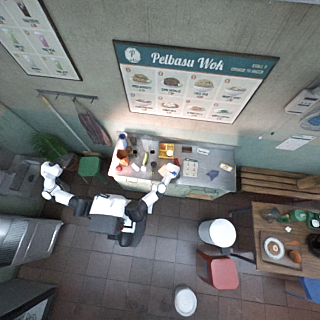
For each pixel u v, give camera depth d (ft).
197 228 8.141
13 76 4.496
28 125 6.890
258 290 7.239
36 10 2.885
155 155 6.395
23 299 5.584
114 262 7.545
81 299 7.010
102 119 5.842
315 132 4.969
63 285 7.184
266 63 3.203
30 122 6.736
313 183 6.797
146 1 2.615
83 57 3.679
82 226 8.099
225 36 2.922
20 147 6.649
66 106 5.422
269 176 7.702
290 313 6.955
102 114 5.566
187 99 4.343
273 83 3.647
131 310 6.900
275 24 2.668
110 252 7.695
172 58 3.362
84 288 7.157
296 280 7.405
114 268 7.457
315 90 3.495
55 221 7.380
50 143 7.043
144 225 7.650
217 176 6.115
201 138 6.130
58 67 3.945
